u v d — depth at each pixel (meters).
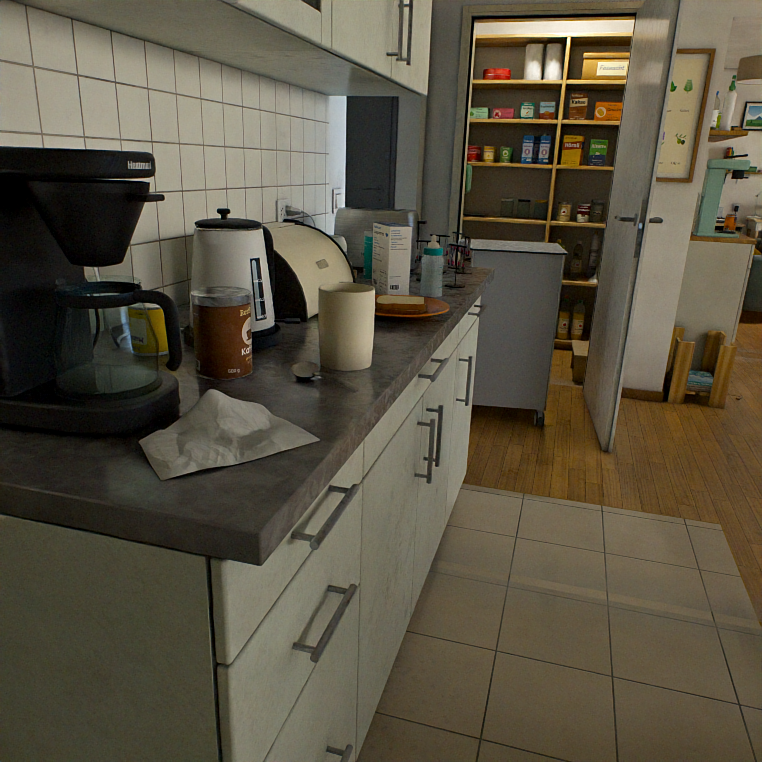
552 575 2.101
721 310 3.884
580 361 3.999
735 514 2.522
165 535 0.634
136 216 0.781
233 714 0.690
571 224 4.454
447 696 1.606
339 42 1.349
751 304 5.700
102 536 0.658
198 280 1.147
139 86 1.283
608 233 3.412
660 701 1.615
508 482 2.713
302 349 1.192
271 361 1.114
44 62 1.054
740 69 6.165
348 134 5.024
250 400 0.930
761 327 5.693
